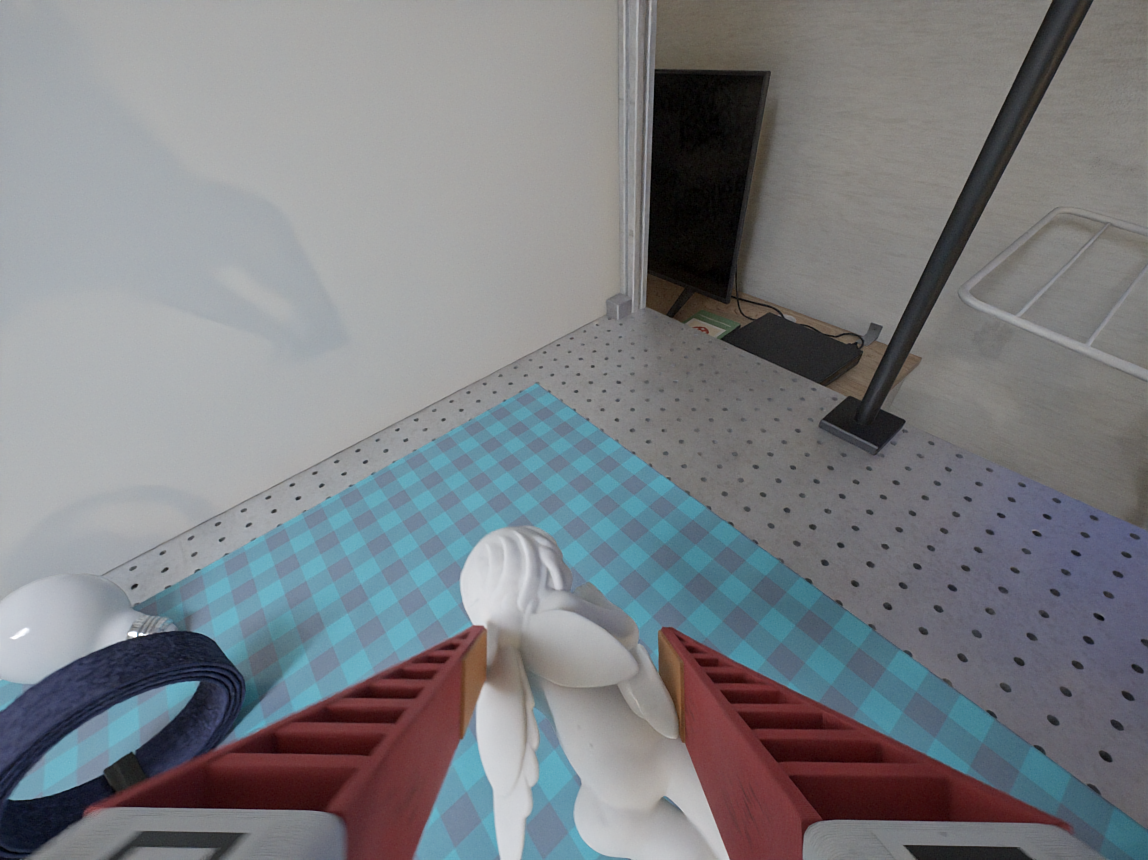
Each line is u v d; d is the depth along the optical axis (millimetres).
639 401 546
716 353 602
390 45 371
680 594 367
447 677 106
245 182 356
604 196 585
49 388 344
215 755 72
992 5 791
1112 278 837
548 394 570
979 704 296
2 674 318
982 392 1086
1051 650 315
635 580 380
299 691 340
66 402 355
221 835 54
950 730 287
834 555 381
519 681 141
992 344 1025
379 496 473
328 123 371
